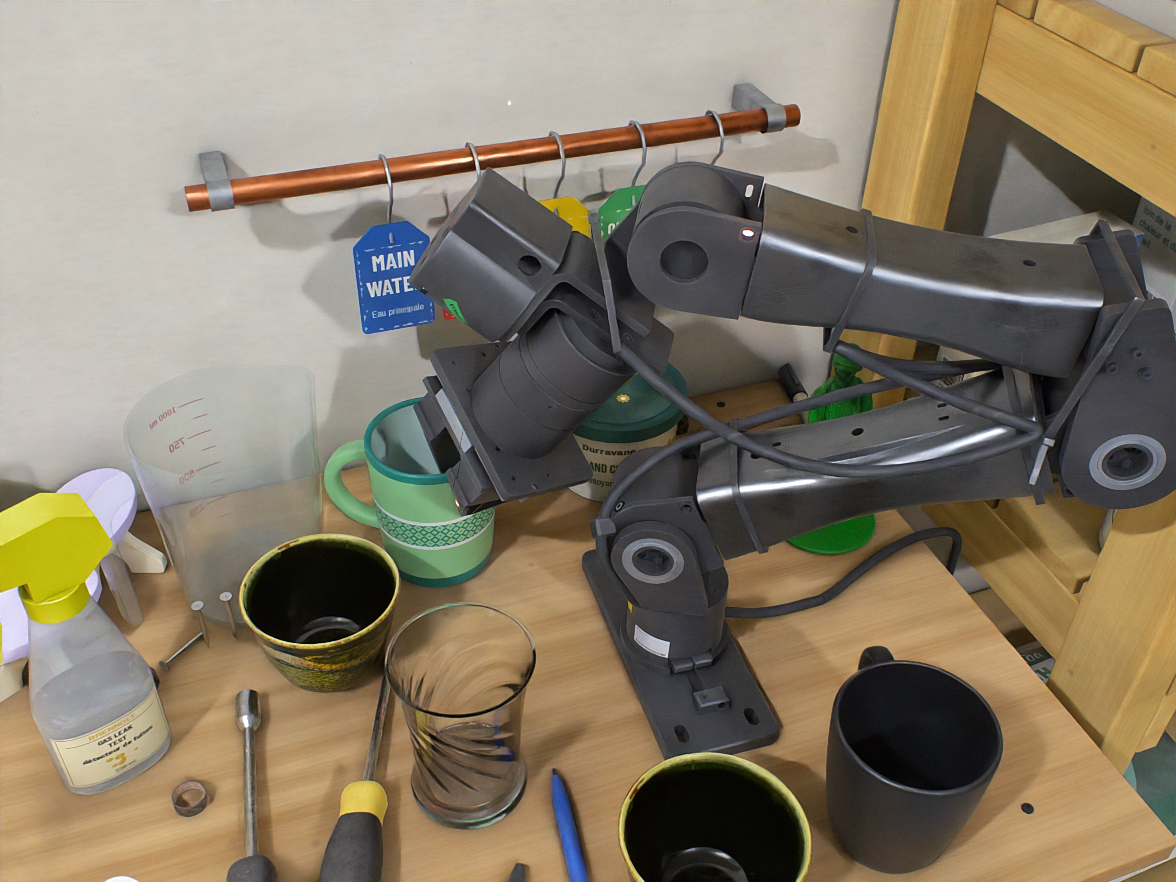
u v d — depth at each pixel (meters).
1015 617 1.332
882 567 0.852
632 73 0.813
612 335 0.600
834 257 0.561
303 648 0.688
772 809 0.625
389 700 0.748
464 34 0.754
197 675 0.761
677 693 0.744
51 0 0.658
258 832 0.671
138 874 0.648
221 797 0.689
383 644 0.736
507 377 0.650
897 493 0.644
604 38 0.790
